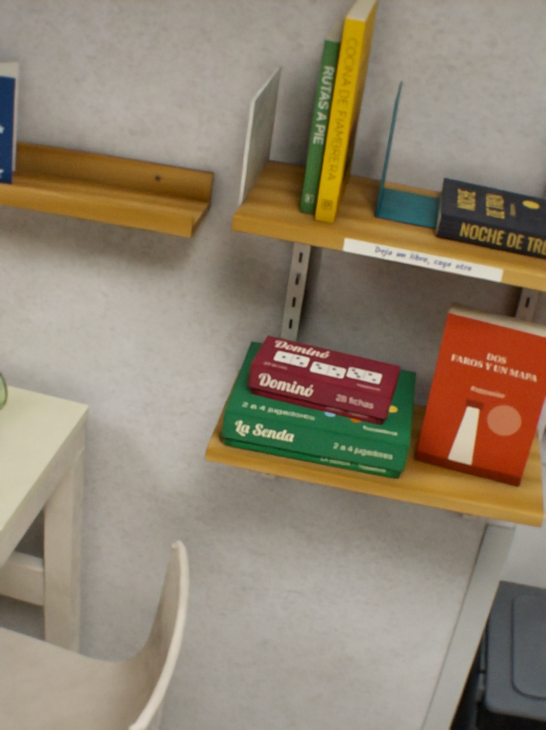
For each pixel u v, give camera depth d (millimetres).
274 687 1766
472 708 1951
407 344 1417
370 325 1413
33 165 1376
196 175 1344
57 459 1410
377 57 1242
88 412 1506
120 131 1345
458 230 1150
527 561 2086
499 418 1264
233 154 1334
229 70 1282
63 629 1664
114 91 1321
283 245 1381
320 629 1684
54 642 1684
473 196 1208
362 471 1287
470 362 1242
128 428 1563
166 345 1484
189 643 1751
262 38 1256
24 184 1339
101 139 1355
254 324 1444
